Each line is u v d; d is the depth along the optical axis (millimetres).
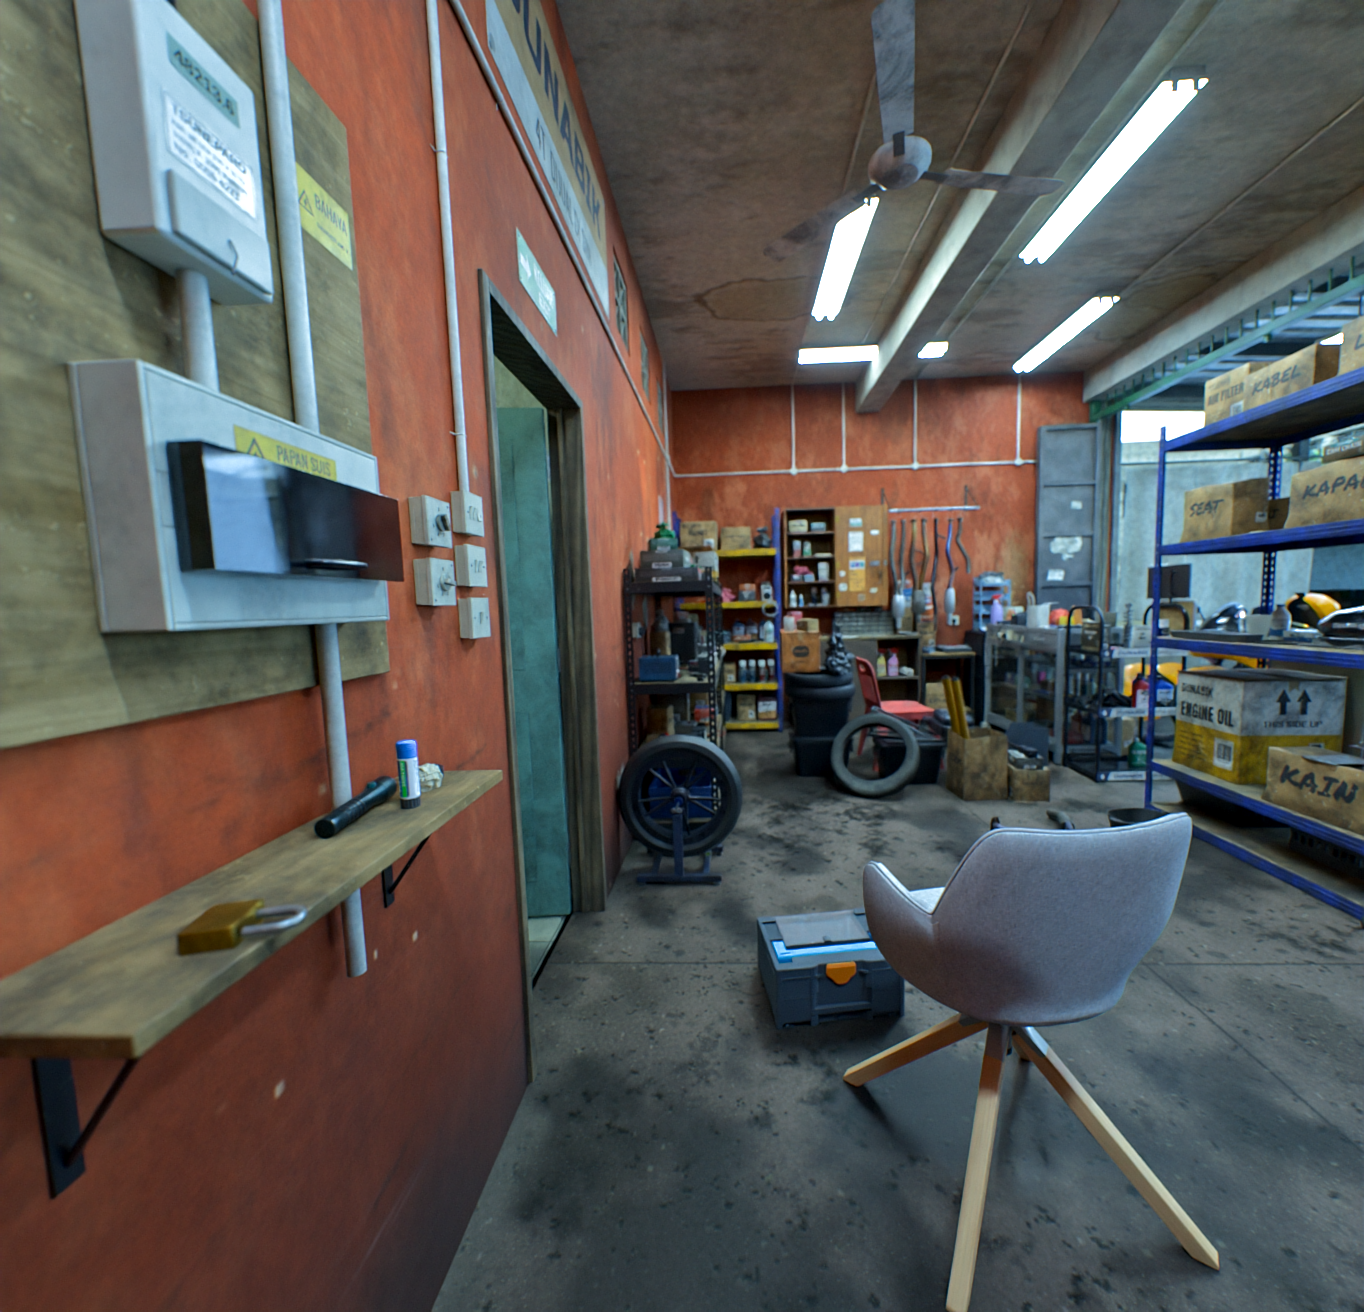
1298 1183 1221
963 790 3569
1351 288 3243
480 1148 1252
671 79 2371
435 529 1061
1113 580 5736
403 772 808
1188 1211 1173
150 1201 559
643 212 3167
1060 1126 1368
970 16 2150
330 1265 796
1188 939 2086
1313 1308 1009
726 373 5415
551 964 2050
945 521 5798
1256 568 5734
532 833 2317
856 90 2448
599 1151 1340
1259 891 2401
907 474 5772
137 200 515
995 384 5655
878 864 1307
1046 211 3258
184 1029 597
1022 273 3879
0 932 451
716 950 2104
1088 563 5616
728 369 5324
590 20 2123
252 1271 671
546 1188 1258
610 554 2736
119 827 539
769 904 2414
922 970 1149
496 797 1380
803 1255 1115
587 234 2428
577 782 2339
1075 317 4419
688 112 2533
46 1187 476
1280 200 3224
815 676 3953
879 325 4556
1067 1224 1155
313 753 789
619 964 2039
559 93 2061
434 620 1115
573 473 2236
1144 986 1845
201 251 556
